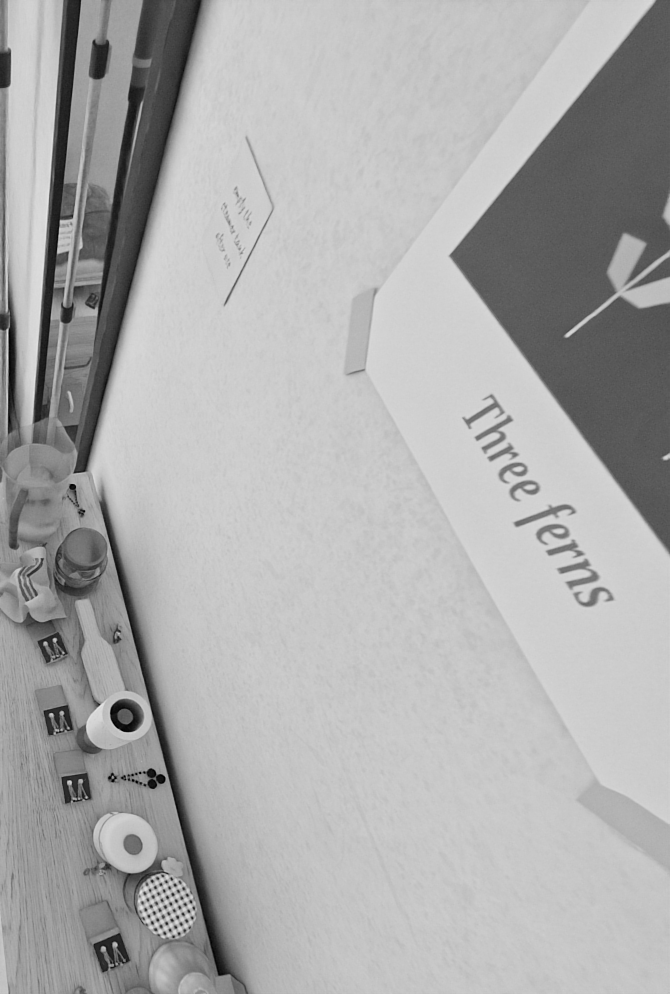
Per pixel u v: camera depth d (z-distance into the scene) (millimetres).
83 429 824
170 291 499
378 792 313
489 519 222
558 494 195
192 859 654
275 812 436
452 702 254
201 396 465
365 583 300
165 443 560
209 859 597
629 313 168
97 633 693
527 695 218
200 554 512
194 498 508
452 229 221
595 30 167
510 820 233
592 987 208
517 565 213
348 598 315
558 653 202
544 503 200
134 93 487
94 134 611
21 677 706
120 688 665
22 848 627
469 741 248
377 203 258
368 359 275
